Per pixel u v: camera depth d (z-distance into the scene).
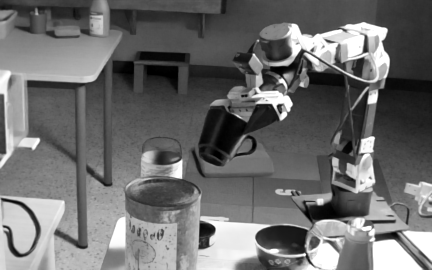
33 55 3.085
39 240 1.680
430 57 5.226
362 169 1.908
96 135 4.280
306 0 5.129
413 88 5.295
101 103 4.757
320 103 4.959
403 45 5.206
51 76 2.859
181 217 1.553
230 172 3.810
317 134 4.459
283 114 1.524
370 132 1.897
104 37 3.377
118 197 3.599
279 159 4.078
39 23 3.371
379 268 1.803
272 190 3.731
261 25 5.201
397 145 4.366
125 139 4.248
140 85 4.972
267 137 4.378
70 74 2.874
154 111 4.672
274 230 1.826
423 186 1.709
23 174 3.768
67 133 4.285
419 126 4.670
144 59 4.965
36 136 4.223
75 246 3.164
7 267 1.567
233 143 1.507
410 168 4.074
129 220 1.578
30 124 4.382
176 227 1.555
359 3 5.120
